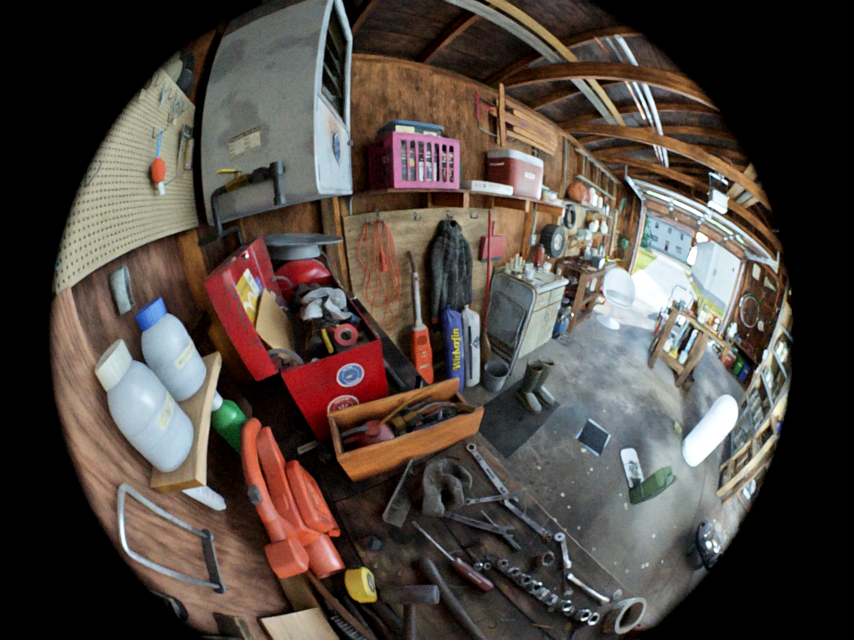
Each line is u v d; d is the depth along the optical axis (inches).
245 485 17.76
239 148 12.56
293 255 31.65
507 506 14.76
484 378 73.92
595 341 94.83
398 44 22.64
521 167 46.30
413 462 19.37
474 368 71.02
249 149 13.03
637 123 34.83
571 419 60.77
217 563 3.94
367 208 48.81
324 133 16.52
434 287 59.52
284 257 31.18
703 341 45.10
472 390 74.56
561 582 7.96
